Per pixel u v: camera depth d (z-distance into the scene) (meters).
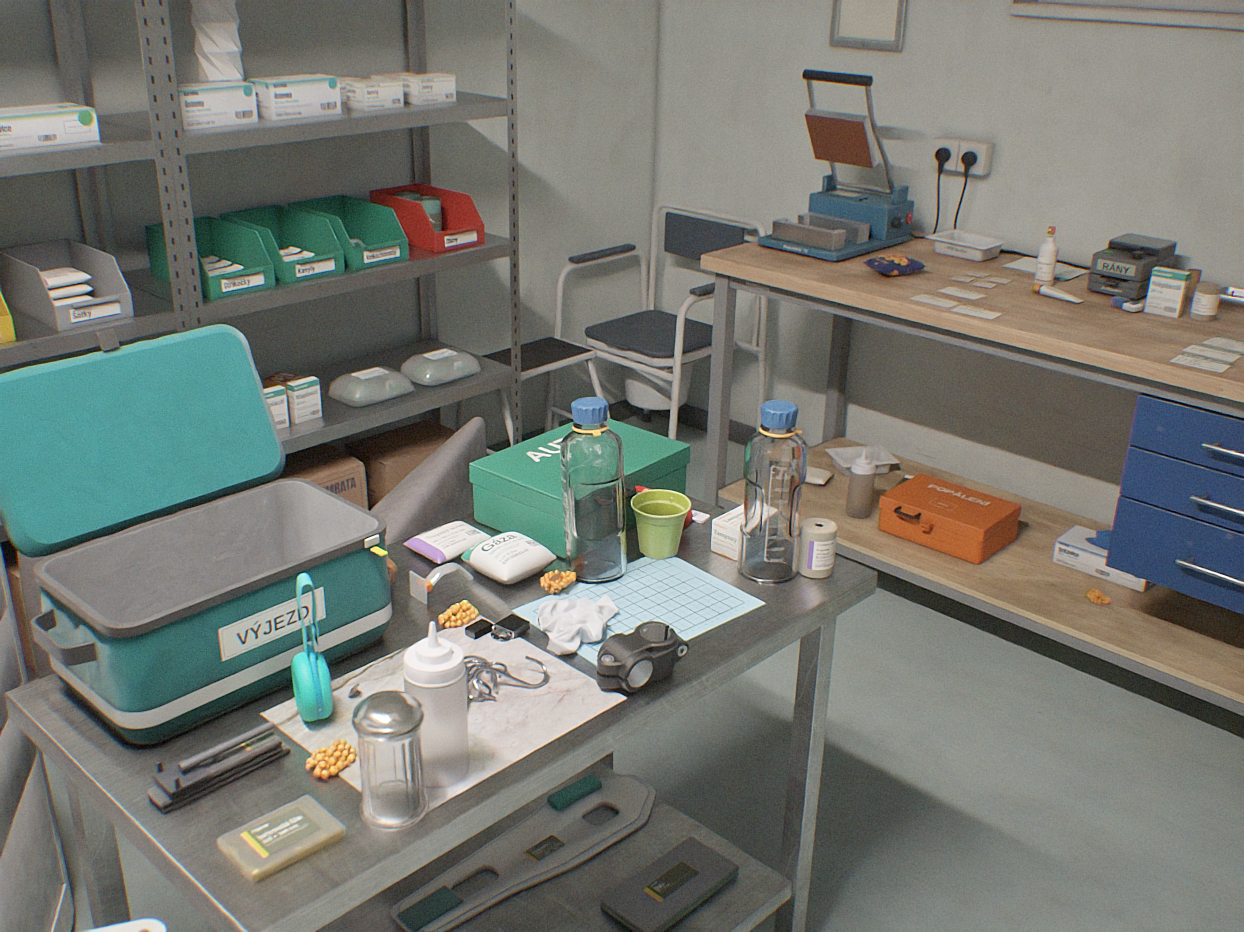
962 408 3.829
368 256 3.192
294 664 1.540
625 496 1.967
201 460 1.733
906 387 3.950
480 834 2.268
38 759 2.153
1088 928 2.353
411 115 3.120
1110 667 3.184
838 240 3.407
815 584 1.906
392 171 3.650
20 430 1.580
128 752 1.502
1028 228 3.517
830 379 4.040
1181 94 3.134
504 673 1.630
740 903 2.116
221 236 3.137
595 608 1.776
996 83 3.465
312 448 3.475
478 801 1.427
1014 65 3.415
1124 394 3.455
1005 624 3.373
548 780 1.501
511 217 3.450
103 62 2.974
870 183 3.836
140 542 1.663
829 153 3.505
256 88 2.952
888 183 3.520
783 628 1.791
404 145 3.653
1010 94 3.445
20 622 2.854
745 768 2.785
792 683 3.098
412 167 3.696
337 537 1.777
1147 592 3.179
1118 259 3.071
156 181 3.153
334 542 1.787
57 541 1.593
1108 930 2.349
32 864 2.070
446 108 3.190
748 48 4.014
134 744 1.517
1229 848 2.563
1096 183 3.347
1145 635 2.985
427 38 3.601
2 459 1.561
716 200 4.281
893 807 2.668
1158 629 3.012
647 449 2.112
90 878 1.715
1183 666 2.862
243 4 3.178
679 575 1.920
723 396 3.599
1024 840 2.577
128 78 3.027
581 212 4.246
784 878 2.173
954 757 2.831
